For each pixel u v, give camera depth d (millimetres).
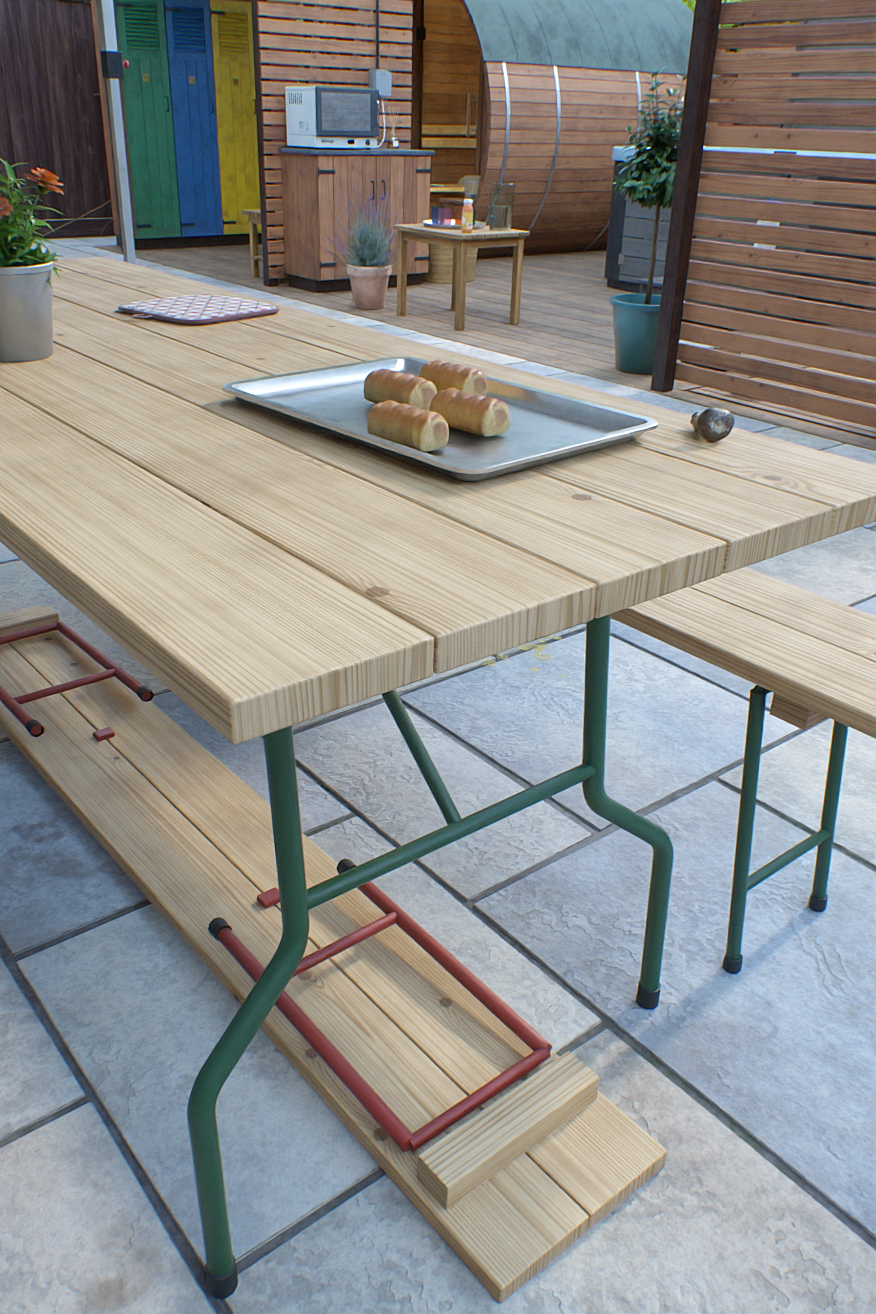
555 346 5399
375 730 1992
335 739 1960
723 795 1830
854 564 2815
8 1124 1203
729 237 4169
